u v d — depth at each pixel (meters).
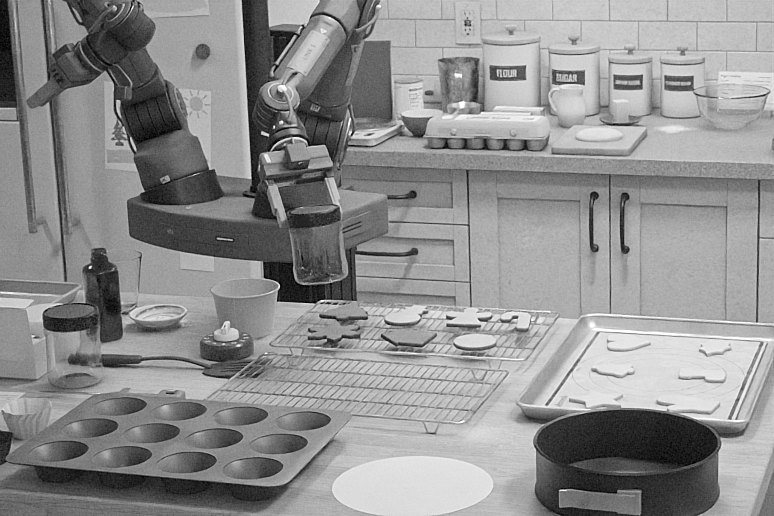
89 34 3.216
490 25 4.961
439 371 2.834
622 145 4.337
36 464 2.416
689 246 4.338
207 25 4.359
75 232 4.612
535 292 4.486
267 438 2.492
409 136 4.624
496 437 2.549
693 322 2.963
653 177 4.314
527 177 4.410
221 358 2.913
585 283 4.432
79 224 4.603
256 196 3.550
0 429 2.651
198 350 2.979
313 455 2.413
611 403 2.633
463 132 4.424
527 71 4.802
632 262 4.383
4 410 2.620
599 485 2.235
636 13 4.830
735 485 2.352
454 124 4.430
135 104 3.673
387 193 4.540
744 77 4.738
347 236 3.576
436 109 4.970
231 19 4.336
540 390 2.715
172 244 3.623
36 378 2.860
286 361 2.846
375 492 2.371
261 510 2.328
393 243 4.569
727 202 4.275
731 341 2.909
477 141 4.423
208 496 2.379
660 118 4.736
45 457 2.489
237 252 3.536
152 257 4.563
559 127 4.668
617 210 4.362
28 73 4.539
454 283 4.538
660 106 4.772
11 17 4.446
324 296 3.808
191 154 3.680
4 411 2.604
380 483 2.400
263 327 3.033
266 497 2.360
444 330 2.976
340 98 3.390
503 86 4.807
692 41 4.804
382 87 4.829
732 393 2.674
